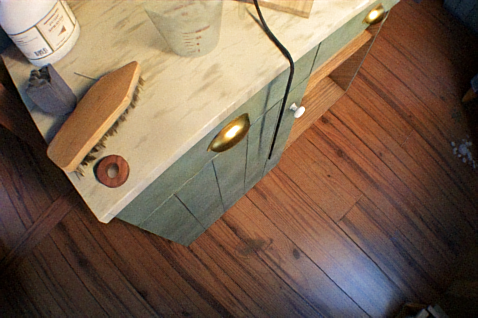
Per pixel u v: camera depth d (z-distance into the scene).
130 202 0.490
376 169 1.388
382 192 1.355
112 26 0.531
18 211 1.323
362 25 0.705
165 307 1.213
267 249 1.288
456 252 1.260
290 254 1.281
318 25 0.528
